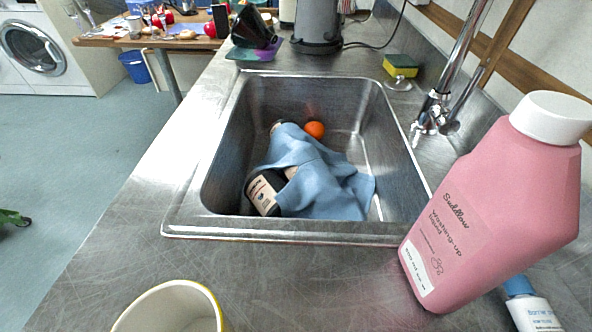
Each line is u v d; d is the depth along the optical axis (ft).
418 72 2.150
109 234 1.066
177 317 0.750
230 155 1.680
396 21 2.702
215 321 0.814
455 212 0.634
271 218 1.116
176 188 1.251
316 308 0.862
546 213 0.463
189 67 7.402
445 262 0.689
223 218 1.116
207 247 1.024
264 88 2.248
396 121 1.679
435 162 1.379
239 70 2.226
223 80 2.112
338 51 2.596
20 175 5.307
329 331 0.814
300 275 0.943
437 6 1.936
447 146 1.479
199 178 1.290
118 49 8.316
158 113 7.045
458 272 0.649
